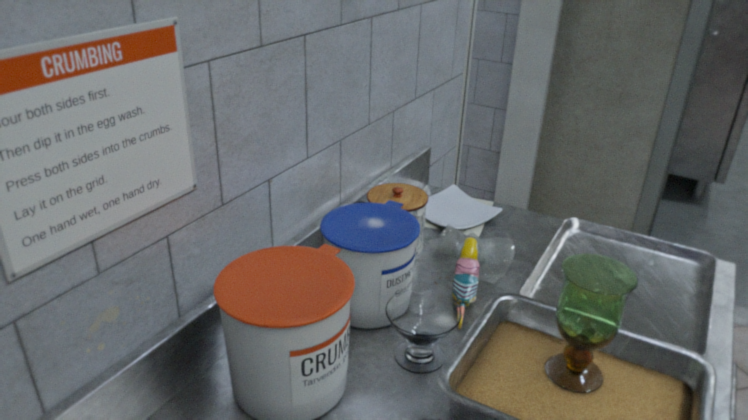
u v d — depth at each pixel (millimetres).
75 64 566
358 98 1079
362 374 854
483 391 792
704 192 3607
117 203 653
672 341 937
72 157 589
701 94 3215
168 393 789
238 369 742
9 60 509
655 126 2299
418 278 1078
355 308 925
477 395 785
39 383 630
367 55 1067
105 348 700
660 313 1002
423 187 1419
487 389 795
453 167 1641
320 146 1007
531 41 2349
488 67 2542
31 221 567
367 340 921
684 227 3192
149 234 717
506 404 774
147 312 747
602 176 2483
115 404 707
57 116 563
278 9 819
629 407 776
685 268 1133
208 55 725
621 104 2330
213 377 838
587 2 2244
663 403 783
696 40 2101
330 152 1041
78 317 654
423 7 1217
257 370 721
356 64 1042
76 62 566
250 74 803
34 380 624
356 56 1034
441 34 1334
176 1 661
